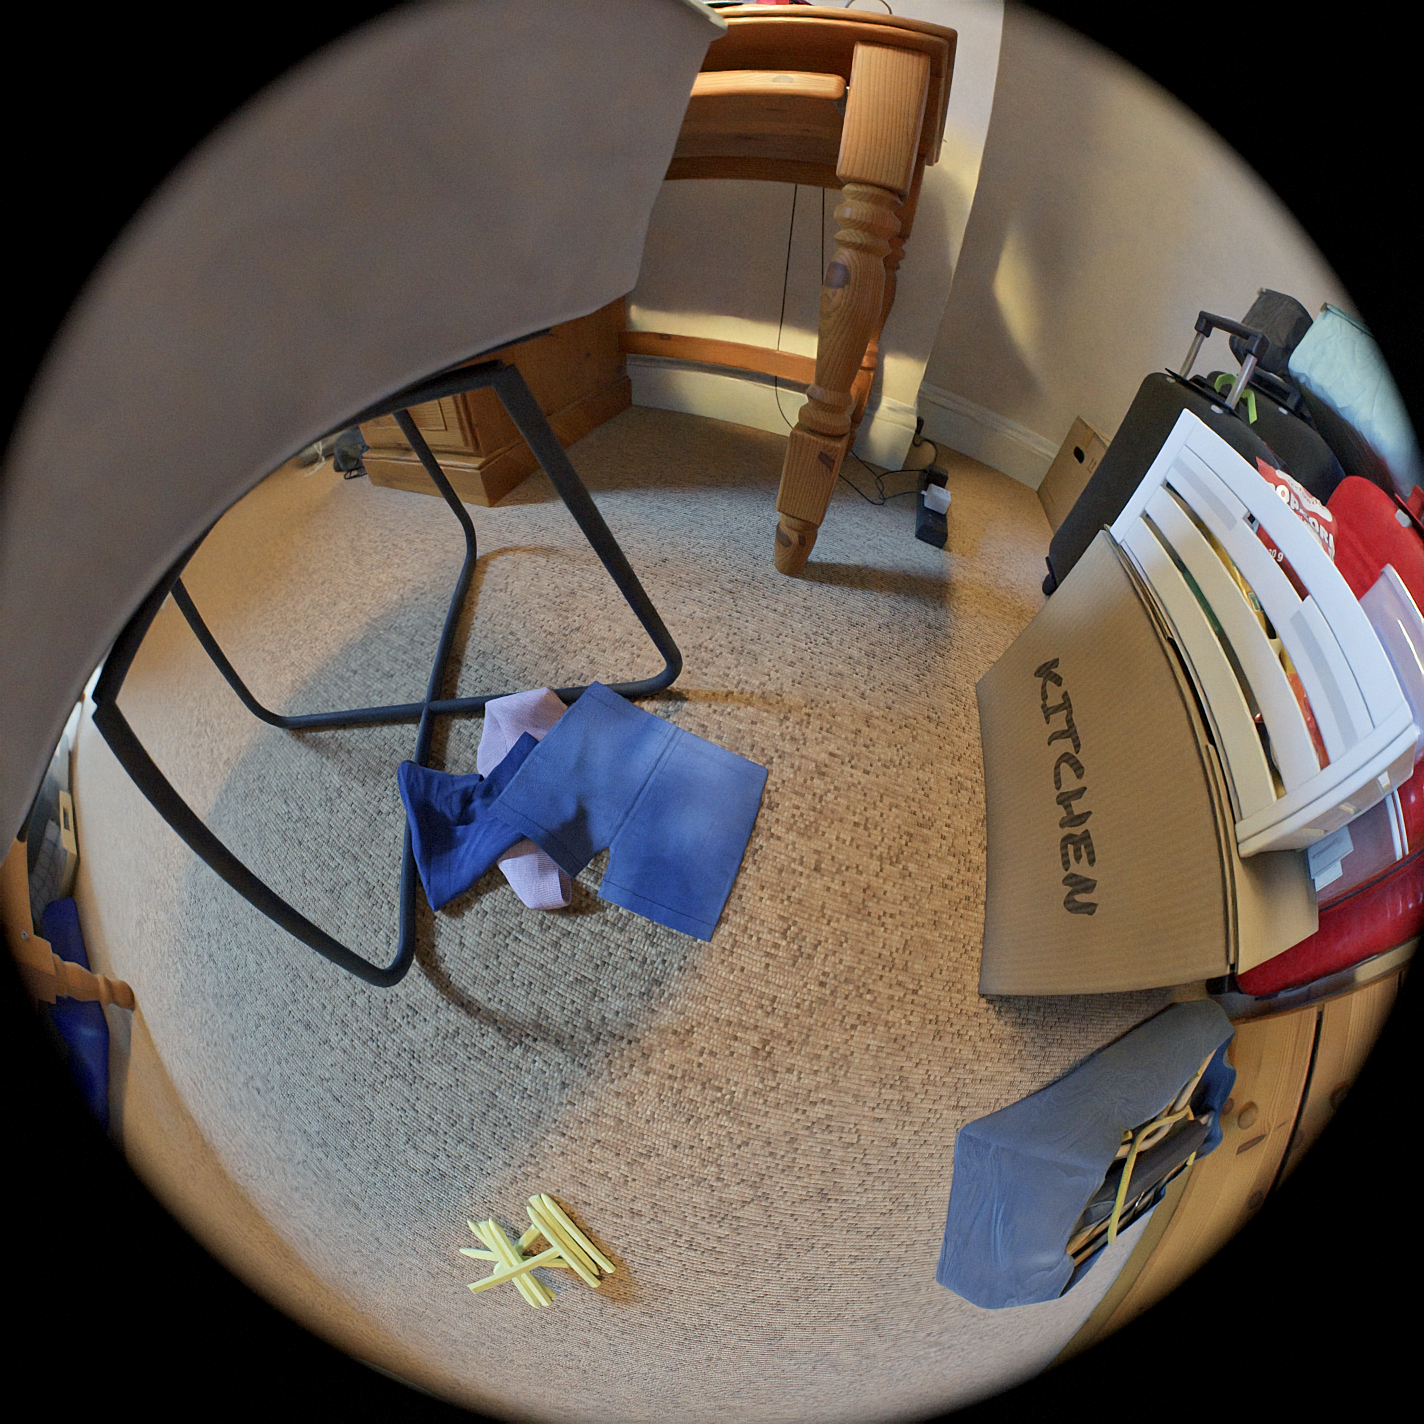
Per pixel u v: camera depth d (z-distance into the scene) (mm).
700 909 383
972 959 357
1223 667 154
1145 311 400
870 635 590
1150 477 219
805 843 428
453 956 330
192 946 217
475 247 78
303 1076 197
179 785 335
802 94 109
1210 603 166
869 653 572
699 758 470
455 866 371
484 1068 271
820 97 109
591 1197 205
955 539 760
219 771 371
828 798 456
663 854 410
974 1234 129
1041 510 931
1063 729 341
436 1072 257
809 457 460
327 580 596
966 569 708
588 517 287
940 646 592
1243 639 134
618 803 435
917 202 357
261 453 66
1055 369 709
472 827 391
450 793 395
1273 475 111
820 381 389
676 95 58
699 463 819
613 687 492
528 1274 109
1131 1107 138
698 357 790
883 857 422
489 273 91
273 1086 167
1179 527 193
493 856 366
